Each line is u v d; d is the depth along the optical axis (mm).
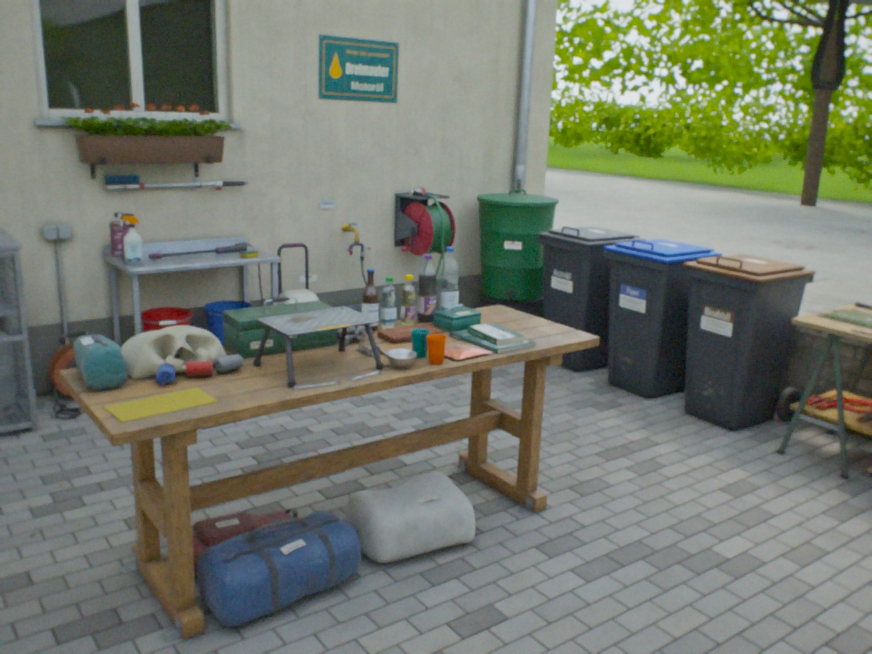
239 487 2878
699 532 3401
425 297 3491
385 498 3145
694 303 4546
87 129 4361
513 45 6091
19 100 4227
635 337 4938
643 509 3572
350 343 3177
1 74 4151
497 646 2623
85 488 3572
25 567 2960
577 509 3548
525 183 6496
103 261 4675
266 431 4262
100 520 3307
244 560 2673
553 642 2653
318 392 2625
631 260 4836
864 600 2953
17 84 4204
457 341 3259
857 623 2814
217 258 4673
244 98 4945
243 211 5116
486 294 6074
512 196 5883
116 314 4733
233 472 3779
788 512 3596
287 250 5366
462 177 6099
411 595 2887
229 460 3903
